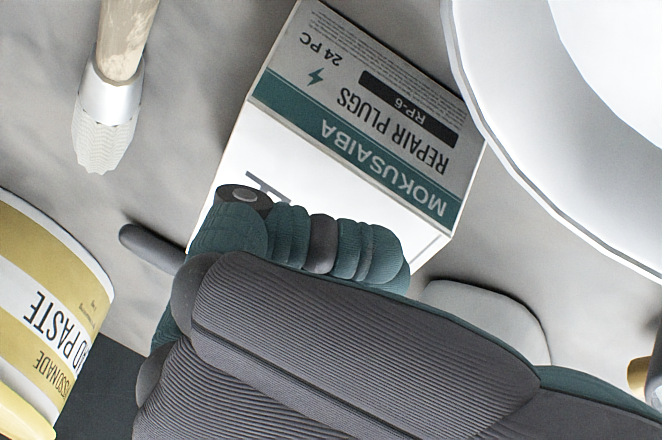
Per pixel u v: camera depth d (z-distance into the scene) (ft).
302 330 0.461
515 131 0.718
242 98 1.036
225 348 0.479
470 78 0.678
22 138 1.446
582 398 0.430
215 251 0.527
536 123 0.724
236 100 1.046
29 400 1.619
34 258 1.645
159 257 1.467
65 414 2.748
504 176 0.917
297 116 0.782
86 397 2.775
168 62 1.050
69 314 1.693
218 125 1.111
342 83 0.809
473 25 0.648
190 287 0.498
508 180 0.920
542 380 0.444
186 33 0.985
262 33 0.920
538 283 1.049
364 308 0.463
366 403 0.444
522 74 0.703
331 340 0.455
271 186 0.873
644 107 0.723
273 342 0.465
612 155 0.749
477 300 1.094
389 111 0.815
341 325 0.457
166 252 1.469
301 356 0.458
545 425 0.414
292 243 0.614
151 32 1.016
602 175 0.749
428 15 0.785
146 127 1.207
